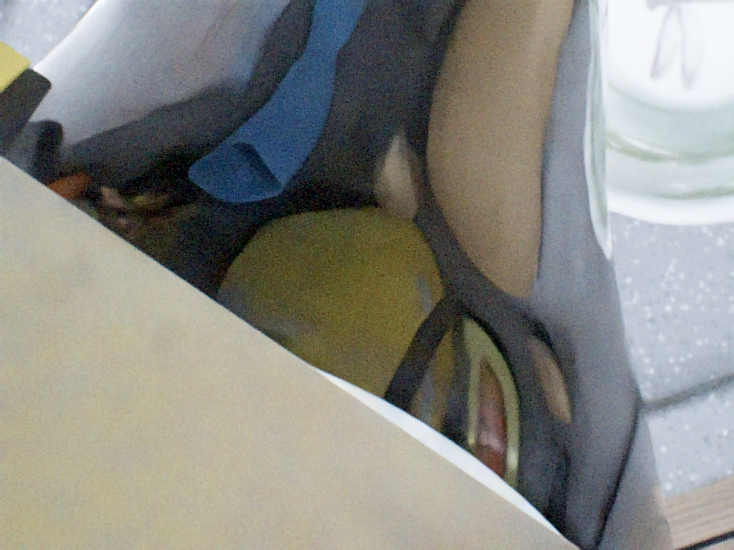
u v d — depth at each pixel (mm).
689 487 474
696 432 472
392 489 76
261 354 79
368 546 70
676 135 475
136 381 69
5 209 76
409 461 79
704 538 1423
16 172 80
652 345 489
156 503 62
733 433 470
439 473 80
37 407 63
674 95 476
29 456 60
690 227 485
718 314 485
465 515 78
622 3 478
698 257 485
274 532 66
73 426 63
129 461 64
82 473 61
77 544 57
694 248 485
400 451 80
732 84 472
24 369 65
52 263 74
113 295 75
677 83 476
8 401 62
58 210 79
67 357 68
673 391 489
